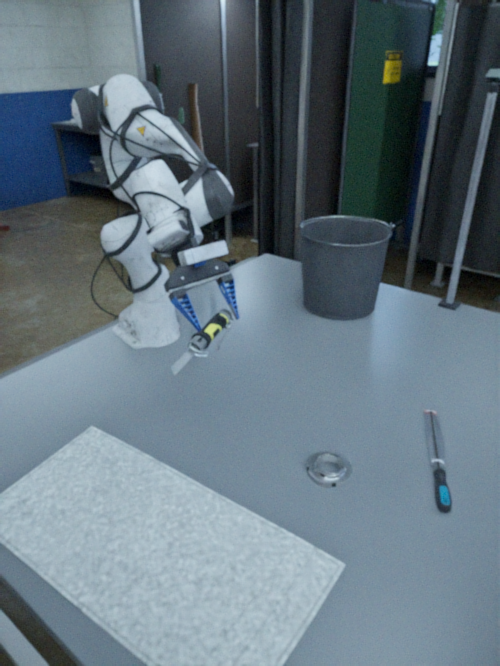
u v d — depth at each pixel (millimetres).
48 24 5496
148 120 1037
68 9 5620
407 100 3494
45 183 6006
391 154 3546
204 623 767
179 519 940
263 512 957
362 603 796
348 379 1344
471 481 1020
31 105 5606
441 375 1355
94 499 984
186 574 840
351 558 867
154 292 1435
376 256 1544
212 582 827
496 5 2695
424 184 3276
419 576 836
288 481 1025
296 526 928
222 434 1155
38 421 1204
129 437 1150
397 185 3795
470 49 2863
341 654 729
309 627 764
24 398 1286
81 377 1367
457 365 1397
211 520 937
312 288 1634
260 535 906
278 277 1963
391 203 3805
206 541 896
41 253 4446
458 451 1097
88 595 809
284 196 2920
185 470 1056
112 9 5459
